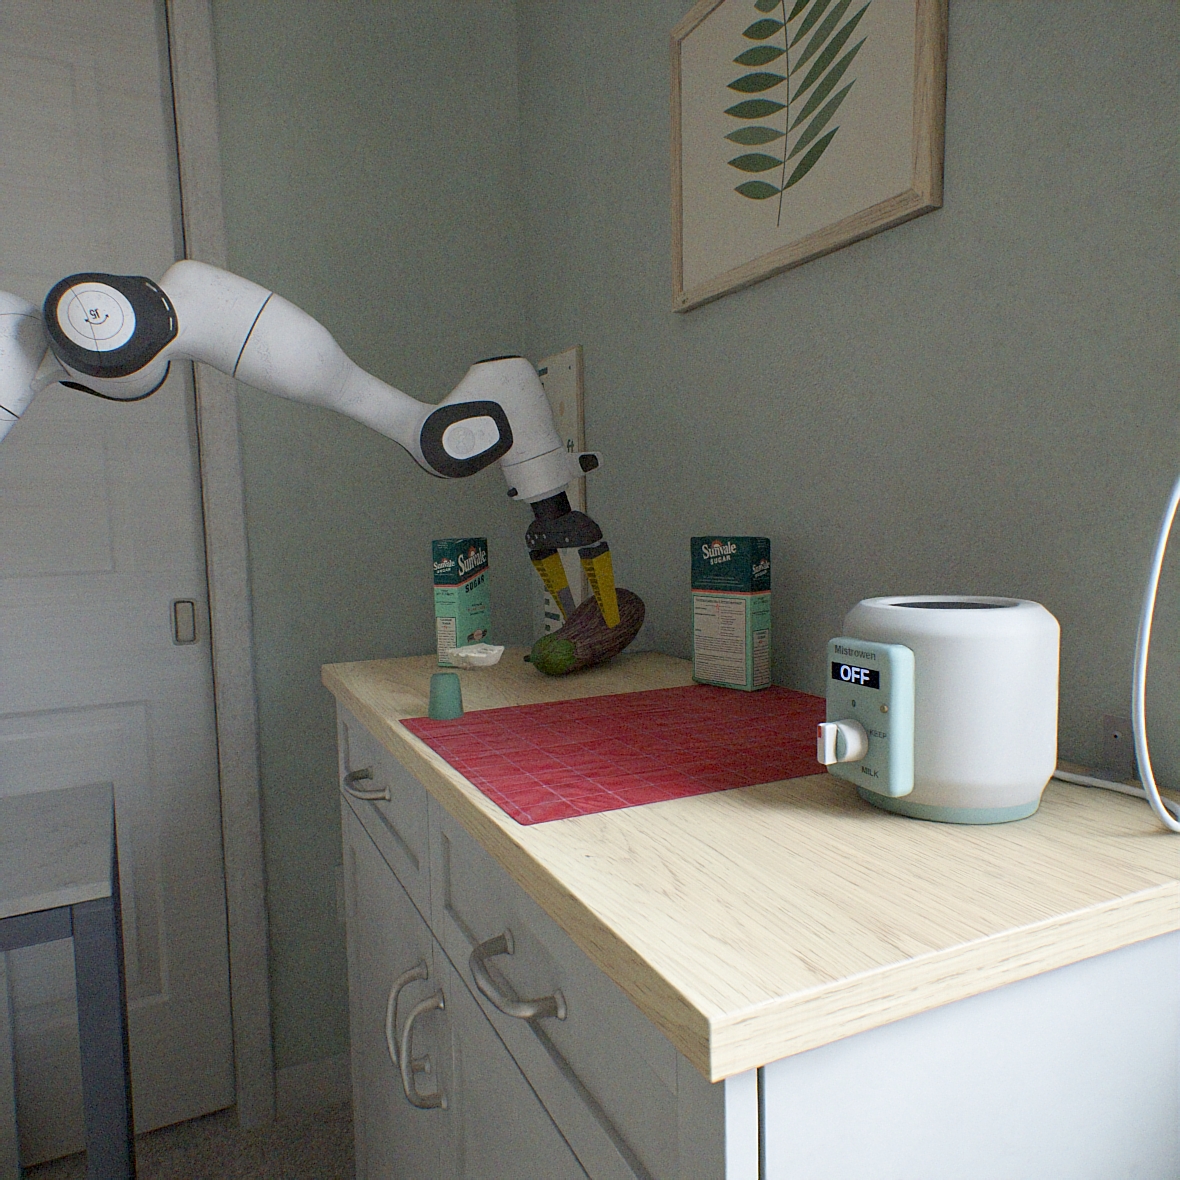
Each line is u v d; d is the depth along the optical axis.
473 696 1.036
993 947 0.440
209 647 1.624
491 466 1.770
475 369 1.117
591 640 1.164
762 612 1.020
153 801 1.610
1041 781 0.591
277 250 1.574
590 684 1.093
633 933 0.447
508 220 1.747
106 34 1.490
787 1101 0.407
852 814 0.613
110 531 1.548
